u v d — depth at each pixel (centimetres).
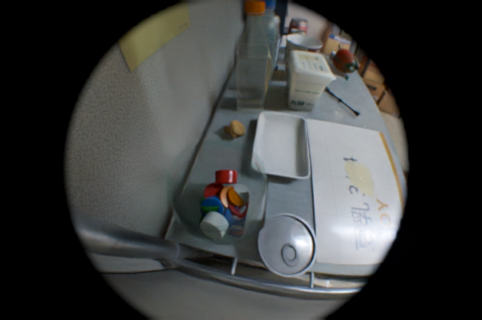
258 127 30.1
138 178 17.0
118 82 11.9
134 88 13.9
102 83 10.3
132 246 11.5
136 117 15.1
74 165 9.4
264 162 27.7
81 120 9.3
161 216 23.2
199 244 47.2
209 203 18.5
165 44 16.6
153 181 19.9
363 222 21.7
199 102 30.1
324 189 24.8
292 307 17.1
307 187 37.9
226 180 18.6
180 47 19.7
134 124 15.0
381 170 26.4
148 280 15.3
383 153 28.4
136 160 16.2
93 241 7.8
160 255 16.5
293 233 19.3
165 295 12.6
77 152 9.5
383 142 30.0
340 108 157.7
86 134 10.0
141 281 14.1
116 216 14.3
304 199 36.3
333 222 22.0
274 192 37.4
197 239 44.3
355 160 27.6
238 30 48.6
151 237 15.2
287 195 36.9
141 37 12.5
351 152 28.6
